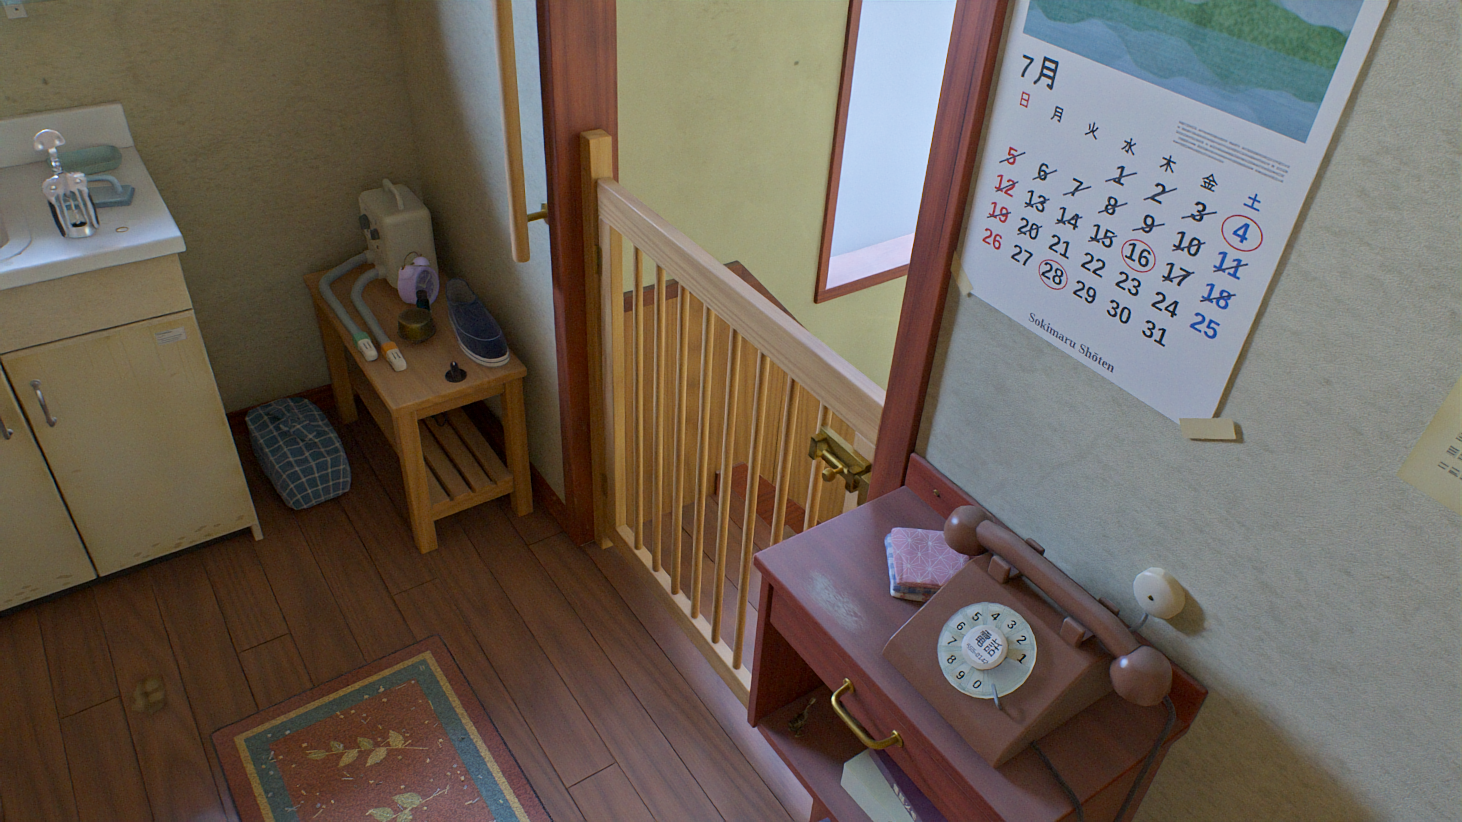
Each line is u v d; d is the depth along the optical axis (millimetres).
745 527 1741
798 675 1287
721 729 1979
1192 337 851
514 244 1902
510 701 2001
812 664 1114
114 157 2037
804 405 2539
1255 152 759
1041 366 1004
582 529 2321
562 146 1769
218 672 2015
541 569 2283
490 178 2106
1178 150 810
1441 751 785
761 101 1968
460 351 2205
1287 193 748
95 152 2031
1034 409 1030
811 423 2595
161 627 2094
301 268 2460
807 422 2583
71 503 1989
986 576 1004
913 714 970
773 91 1972
